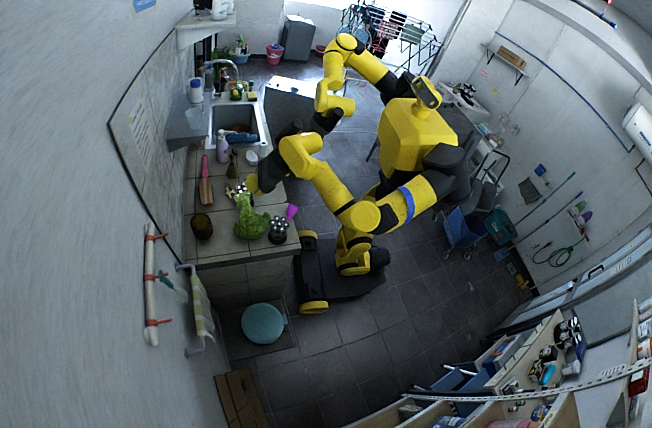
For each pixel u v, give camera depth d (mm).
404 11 3389
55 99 127
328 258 1679
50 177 137
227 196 959
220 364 950
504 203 2589
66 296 143
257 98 1465
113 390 163
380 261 1578
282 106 1765
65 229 163
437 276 2032
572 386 379
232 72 3326
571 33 1195
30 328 73
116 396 162
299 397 1210
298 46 3809
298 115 1820
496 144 2256
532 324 1260
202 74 945
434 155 594
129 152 362
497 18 1882
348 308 1663
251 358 1286
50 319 106
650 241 572
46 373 70
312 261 1609
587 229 1577
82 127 197
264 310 1149
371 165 2706
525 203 2252
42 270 112
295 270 1736
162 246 555
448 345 1645
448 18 2646
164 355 376
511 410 636
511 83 2149
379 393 1326
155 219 507
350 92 3796
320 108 695
